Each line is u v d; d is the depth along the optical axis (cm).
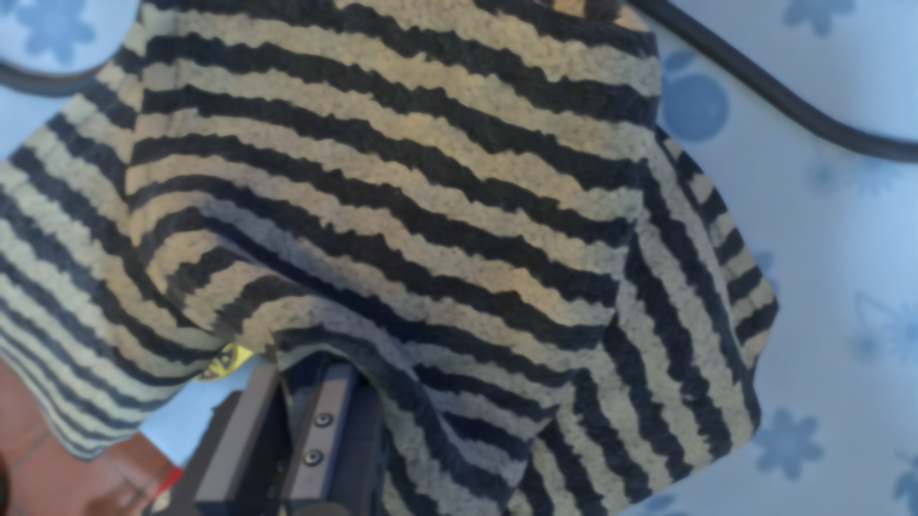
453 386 15.1
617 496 16.5
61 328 16.1
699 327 14.9
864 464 19.1
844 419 18.9
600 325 13.7
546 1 12.9
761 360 18.7
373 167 14.3
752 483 19.1
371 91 14.0
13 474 111.0
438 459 13.3
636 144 11.9
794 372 18.7
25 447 110.4
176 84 14.9
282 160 14.7
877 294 18.5
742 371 15.3
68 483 111.2
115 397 16.3
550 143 12.3
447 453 13.4
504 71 12.0
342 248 14.1
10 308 16.6
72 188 15.8
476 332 14.3
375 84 13.9
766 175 18.1
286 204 14.4
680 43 17.6
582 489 16.5
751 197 18.1
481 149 13.0
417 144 13.7
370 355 12.1
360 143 14.4
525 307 13.7
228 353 17.6
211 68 14.9
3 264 16.1
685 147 18.0
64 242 15.6
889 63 17.7
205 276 12.3
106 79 16.6
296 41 14.3
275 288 11.9
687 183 15.3
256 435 11.1
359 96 14.2
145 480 111.1
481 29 12.0
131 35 16.6
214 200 13.7
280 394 12.4
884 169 18.1
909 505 19.2
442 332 14.5
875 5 17.5
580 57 11.2
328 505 9.6
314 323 11.7
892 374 18.7
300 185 14.5
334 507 9.5
